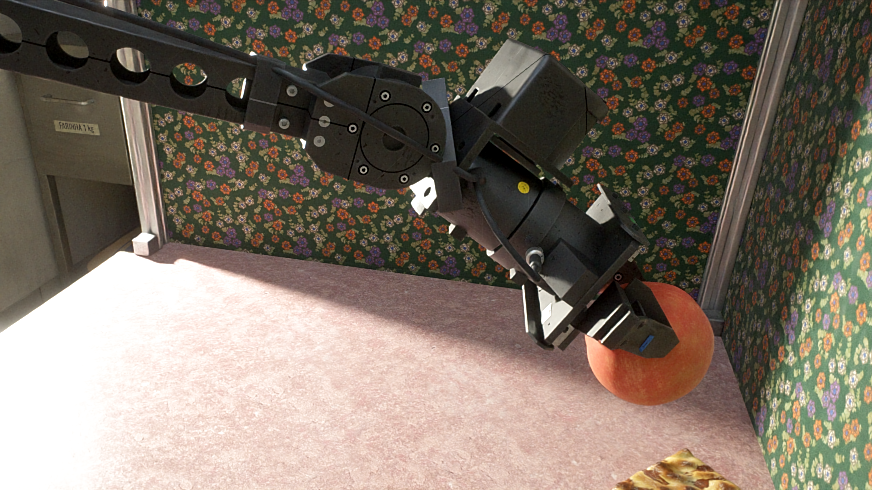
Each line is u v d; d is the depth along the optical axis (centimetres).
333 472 69.0
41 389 78.8
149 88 33.6
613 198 45.7
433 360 87.5
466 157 38.8
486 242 42.6
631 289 40.2
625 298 38.2
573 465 71.6
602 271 39.1
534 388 83.2
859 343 56.4
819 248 66.6
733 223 92.4
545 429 76.5
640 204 96.1
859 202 59.6
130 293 99.1
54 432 72.6
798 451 65.6
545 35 89.0
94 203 251.6
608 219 43.9
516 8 88.3
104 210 257.7
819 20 74.9
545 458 72.3
